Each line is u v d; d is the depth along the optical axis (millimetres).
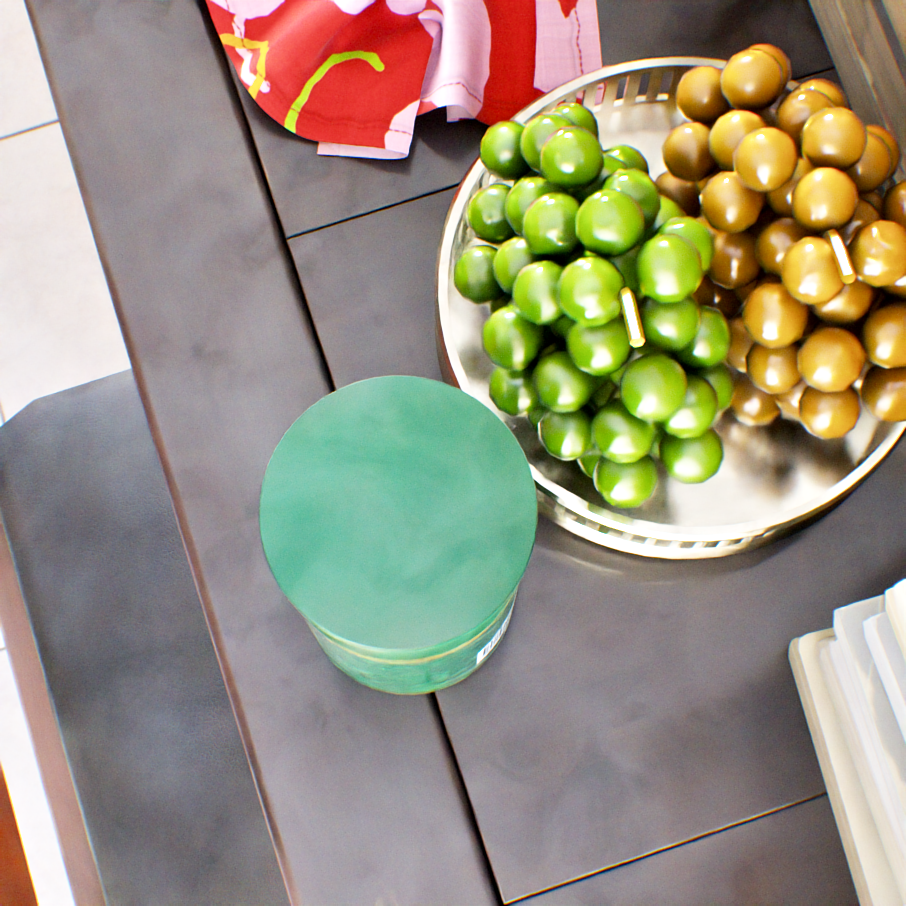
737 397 594
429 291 636
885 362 541
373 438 481
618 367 523
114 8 665
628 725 596
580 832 587
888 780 493
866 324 542
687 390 532
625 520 571
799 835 586
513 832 587
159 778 870
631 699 598
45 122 1524
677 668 601
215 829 860
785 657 601
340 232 642
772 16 662
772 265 548
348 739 596
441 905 582
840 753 567
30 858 1367
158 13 665
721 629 604
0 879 736
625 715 597
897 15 586
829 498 572
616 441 530
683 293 507
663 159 581
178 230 643
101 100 656
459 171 647
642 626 604
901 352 537
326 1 638
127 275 638
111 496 904
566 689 599
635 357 533
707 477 551
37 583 902
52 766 965
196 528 614
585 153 530
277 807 590
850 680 514
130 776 873
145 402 628
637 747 594
